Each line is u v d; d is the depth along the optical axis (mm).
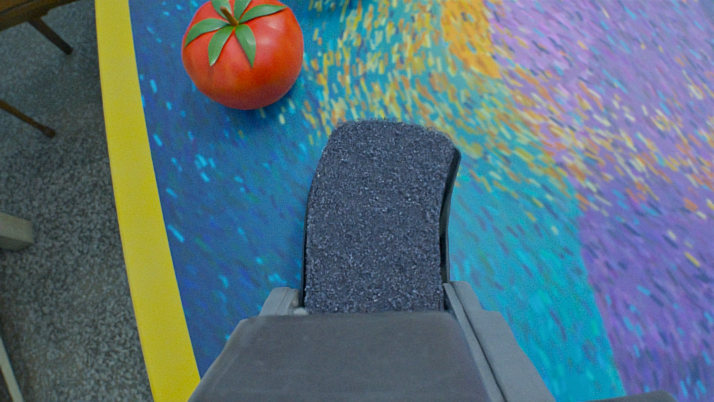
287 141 188
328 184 144
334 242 136
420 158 144
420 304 128
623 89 181
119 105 207
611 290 153
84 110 1434
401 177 142
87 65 1506
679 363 141
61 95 1473
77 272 1229
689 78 179
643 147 171
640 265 155
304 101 195
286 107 194
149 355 164
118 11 231
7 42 1627
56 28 1604
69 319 1181
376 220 138
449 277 148
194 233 178
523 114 181
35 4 804
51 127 1428
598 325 150
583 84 183
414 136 147
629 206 163
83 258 1242
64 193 1328
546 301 155
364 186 142
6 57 1594
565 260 159
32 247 1274
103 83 214
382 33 203
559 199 167
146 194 188
